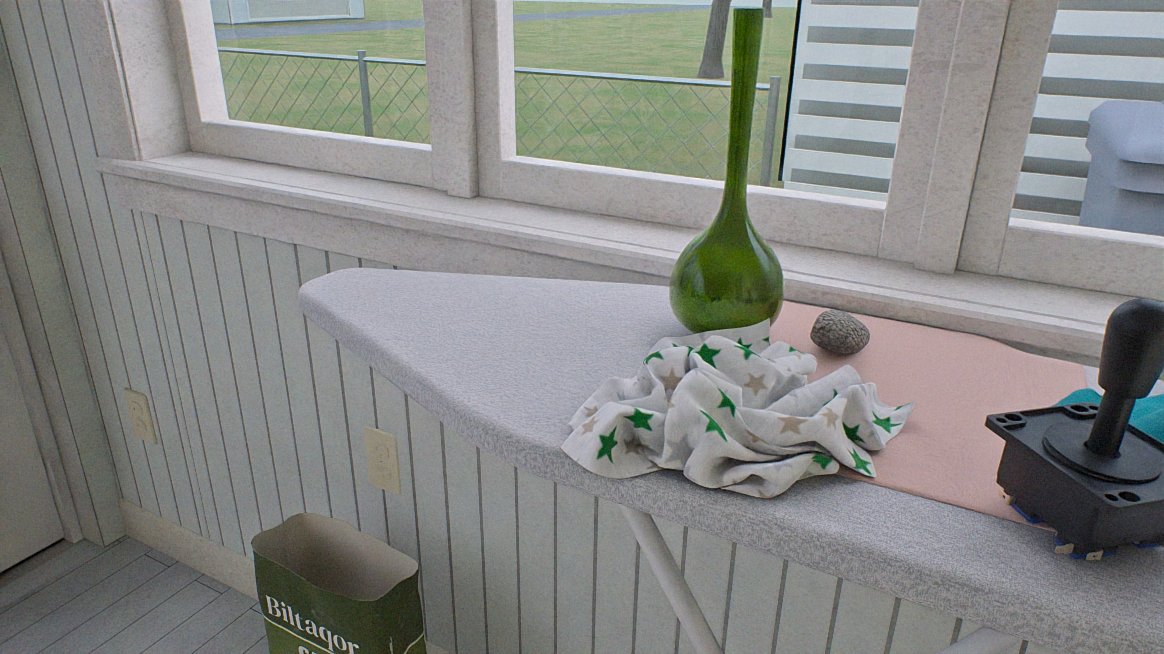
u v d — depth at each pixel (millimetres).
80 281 1534
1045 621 417
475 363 668
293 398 1334
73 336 1603
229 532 1585
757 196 929
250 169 1263
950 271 835
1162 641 396
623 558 1097
